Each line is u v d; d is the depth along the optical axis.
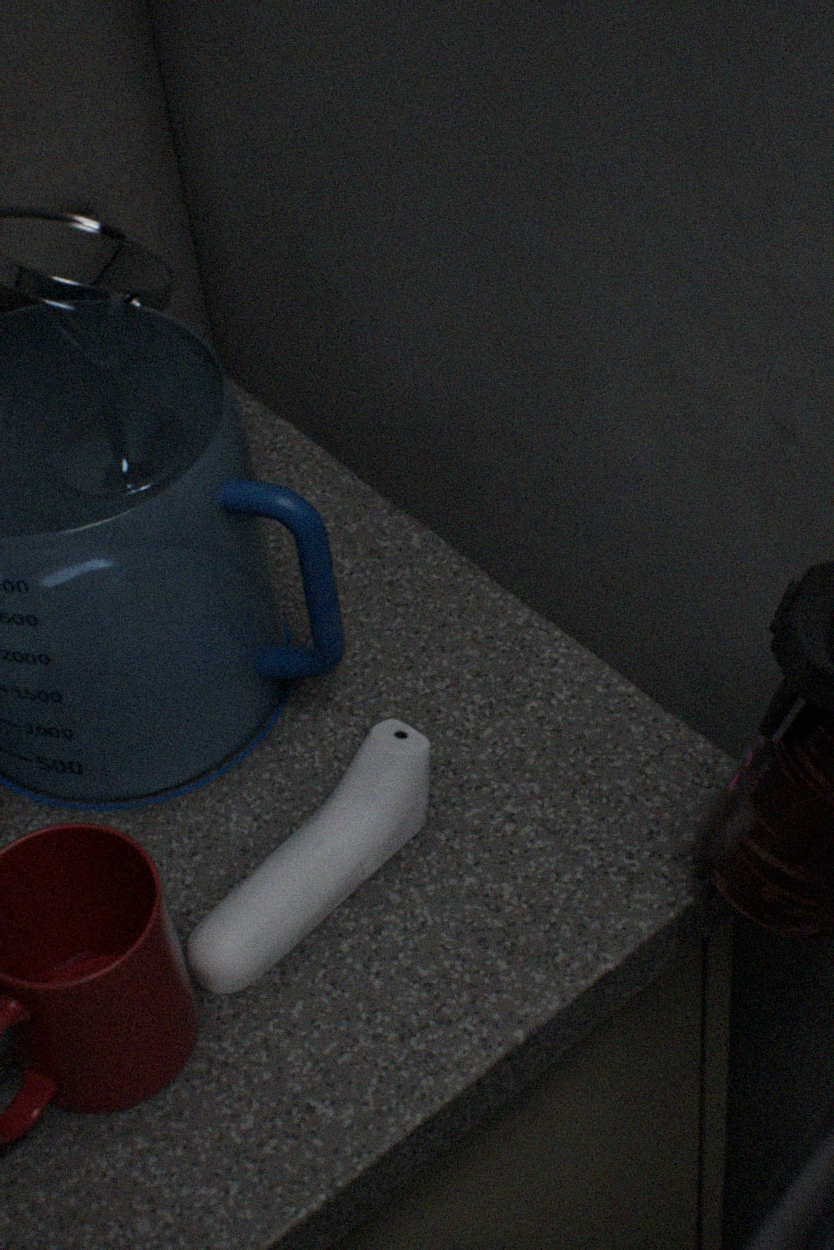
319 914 0.976
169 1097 0.928
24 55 1.175
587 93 0.940
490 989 0.950
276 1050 0.939
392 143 1.088
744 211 0.901
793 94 0.839
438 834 1.009
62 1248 0.885
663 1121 1.201
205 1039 0.945
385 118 1.080
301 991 0.958
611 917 0.970
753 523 1.022
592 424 1.085
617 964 0.956
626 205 0.963
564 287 1.037
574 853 0.995
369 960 0.966
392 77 1.054
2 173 1.207
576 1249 1.216
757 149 0.873
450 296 1.125
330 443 1.335
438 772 1.034
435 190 1.080
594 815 1.009
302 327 1.278
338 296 1.221
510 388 1.129
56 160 1.228
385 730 0.995
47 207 1.241
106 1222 0.891
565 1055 1.069
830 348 0.906
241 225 1.267
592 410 1.078
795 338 0.921
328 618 0.988
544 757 1.034
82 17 1.187
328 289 1.226
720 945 1.123
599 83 0.930
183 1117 0.921
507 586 1.254
